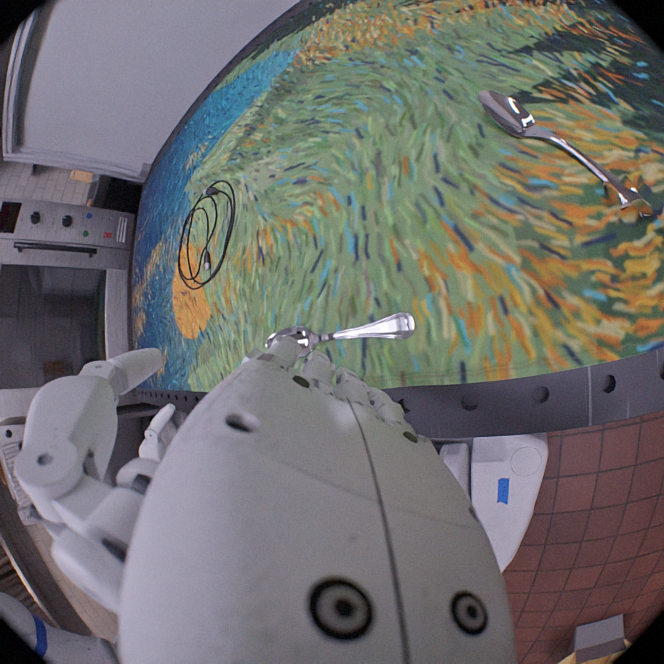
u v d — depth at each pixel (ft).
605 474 1.572
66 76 0.772
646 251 0.284
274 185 0.949
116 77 1.102
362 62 0.689
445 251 0.584
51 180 3.005
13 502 1.757
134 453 4.111
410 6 0.526
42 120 1.002
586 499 1.660
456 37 0.466
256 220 1.012
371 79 0.674
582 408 0.394
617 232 0.328
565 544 1.680
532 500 1.224
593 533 1.481
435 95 0.554
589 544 1.469
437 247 0.594
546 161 0.411
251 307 1.022
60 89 0.849
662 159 0.194
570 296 0.415
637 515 1.139
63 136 1.354
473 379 0.551
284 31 0.991
